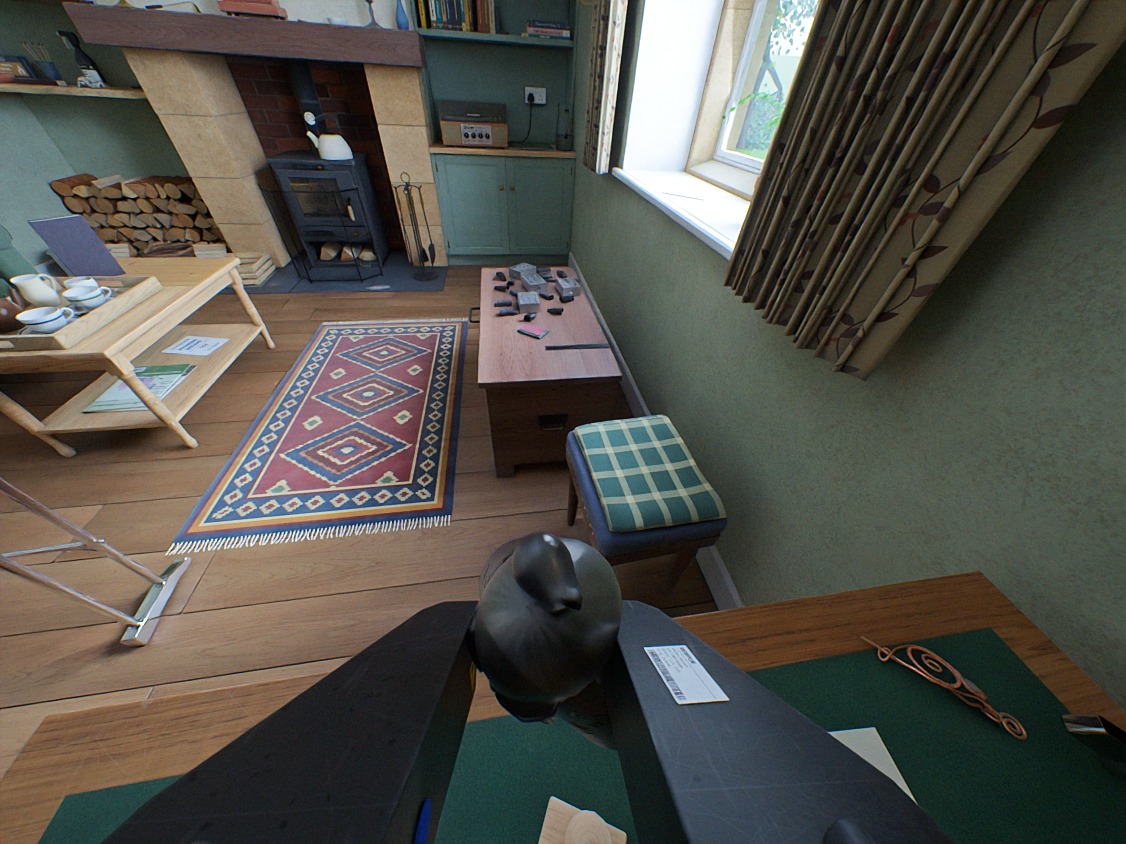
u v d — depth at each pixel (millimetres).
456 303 2448
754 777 53
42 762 251
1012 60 332
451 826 237
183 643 942
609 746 124
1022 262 409
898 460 555
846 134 466
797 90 542
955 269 470
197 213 2616
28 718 822
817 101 514
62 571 1059
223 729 267
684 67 1443
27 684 866
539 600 73
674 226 1207
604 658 80
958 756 274
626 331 1752
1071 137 369
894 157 424
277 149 2590
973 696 287
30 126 2310
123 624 902
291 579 1073
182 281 1465
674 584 1030
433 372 1848
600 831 197
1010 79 337
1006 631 344
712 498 793
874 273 464
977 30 339
